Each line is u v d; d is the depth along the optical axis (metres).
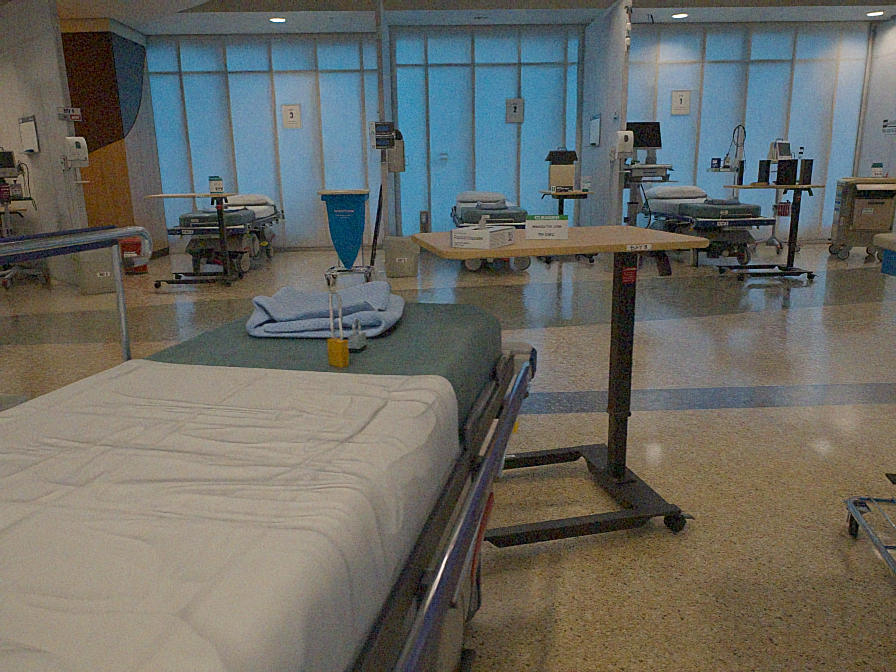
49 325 4.991
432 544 0.953
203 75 8.710
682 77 8.554
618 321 2.093
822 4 7.630
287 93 8.800
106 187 8.048
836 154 8.855
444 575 0.808
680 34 8.431
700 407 3.079
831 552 1.920
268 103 8.820
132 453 0.854
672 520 2.025
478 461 1.242
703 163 8.818
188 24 8.003
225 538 0.652
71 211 6.531
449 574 0.814
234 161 8.974
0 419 0.974
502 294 5.890
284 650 0.539
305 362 1.254
